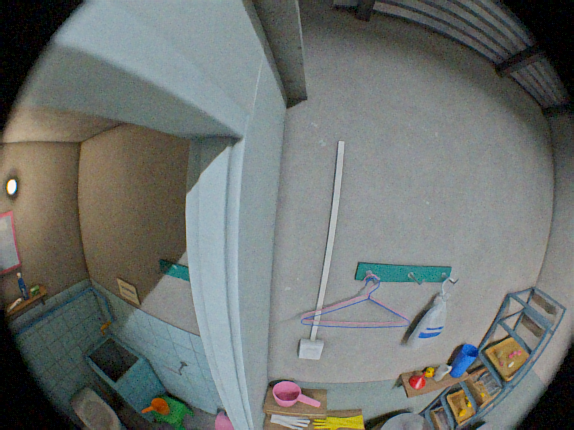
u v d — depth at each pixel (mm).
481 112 428
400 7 313
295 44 251
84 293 724
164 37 61
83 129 460
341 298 624
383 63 460
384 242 575
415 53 427
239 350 307
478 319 587
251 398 385
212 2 77
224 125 178
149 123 141
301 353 644
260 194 381
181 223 637
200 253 261
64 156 525
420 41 405
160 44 59
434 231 549
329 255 587
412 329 624
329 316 642
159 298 726
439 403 750
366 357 669
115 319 856
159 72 71
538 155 368
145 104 95
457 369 526
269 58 274
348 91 500
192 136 220
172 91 89
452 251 552
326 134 536
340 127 527
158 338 795
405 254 574
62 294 522
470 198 508
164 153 596
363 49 457
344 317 638
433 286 583
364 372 690
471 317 589
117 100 74
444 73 425
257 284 431
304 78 388
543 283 406
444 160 501
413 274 567
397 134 509
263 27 201
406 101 481
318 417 554
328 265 593
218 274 264
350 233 582
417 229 556
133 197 646
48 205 451
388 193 547
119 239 700
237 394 332
